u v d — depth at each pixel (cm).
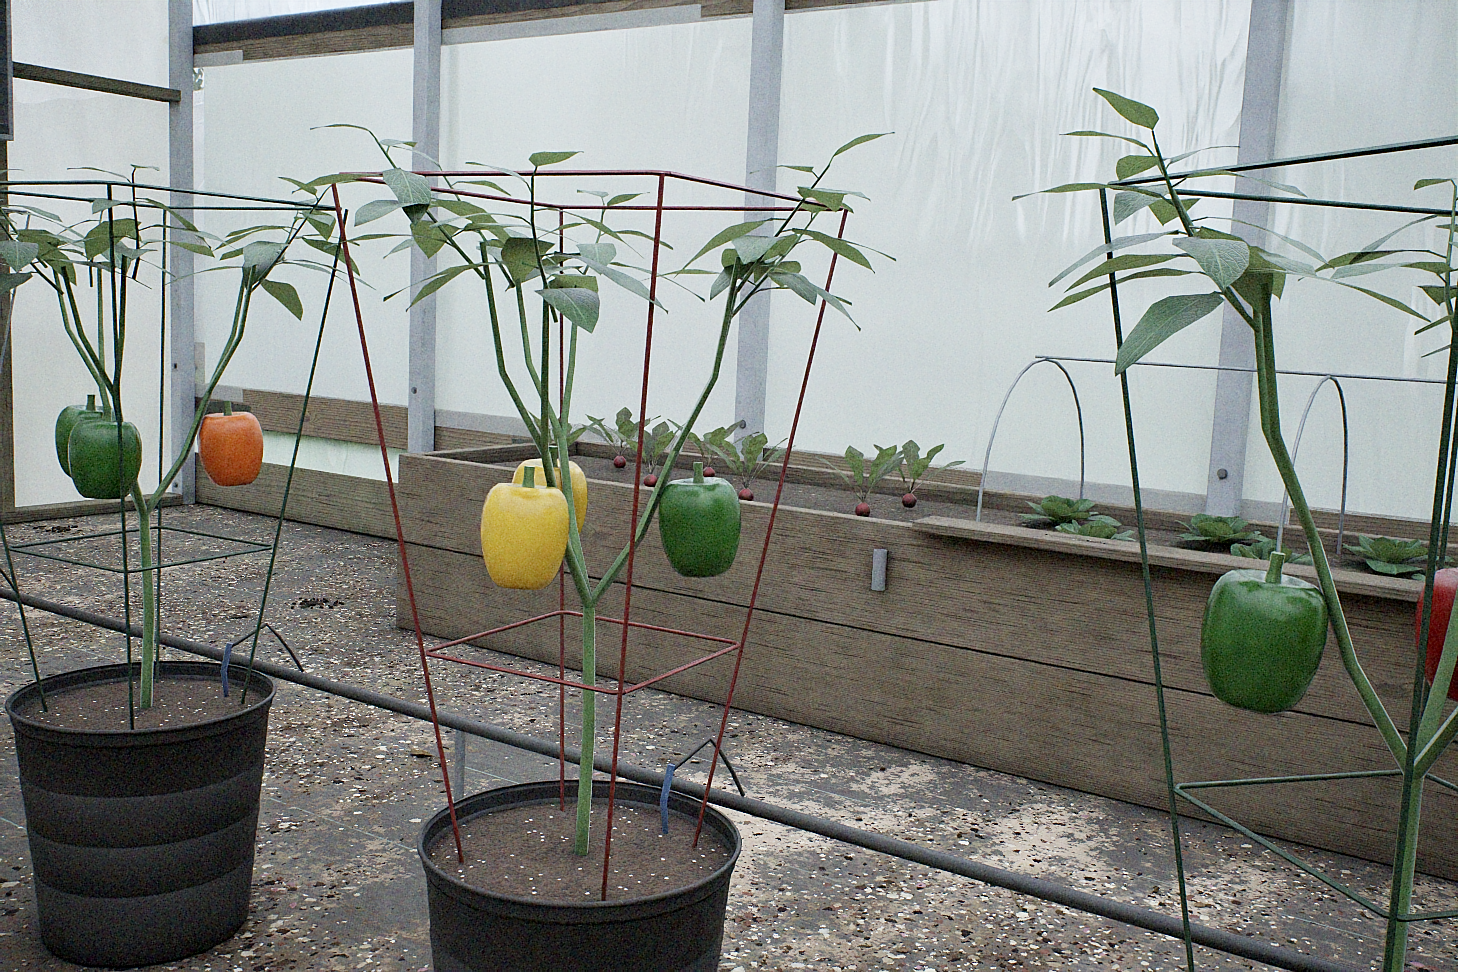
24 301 449.4
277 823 207.8
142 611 335.9
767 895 190.4
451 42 413.1
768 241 112.0
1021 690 242.3
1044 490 320.2
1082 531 252.2
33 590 352.8
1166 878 202.5
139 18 471.8
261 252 157.4
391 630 328.4
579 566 129.4
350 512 455.2
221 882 166.9
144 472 492.2
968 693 248.1
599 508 292.8
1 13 415.6
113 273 142.4
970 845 211.7
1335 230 280.9
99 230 148.8
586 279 115.0
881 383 341.8
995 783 240.3
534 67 395.8
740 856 203.4
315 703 268.3
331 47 442.5
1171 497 304.0
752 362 354.9
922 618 252.1
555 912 116.7
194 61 481.8
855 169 341.0
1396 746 89.7
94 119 462.4
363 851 199.0
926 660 252.3
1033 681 240.9
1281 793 219.0
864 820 220.0
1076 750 237.6
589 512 294.4
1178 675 226.6
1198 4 292.1
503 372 117.1
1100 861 207.7
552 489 117.1
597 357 391.6
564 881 124.6
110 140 467.9
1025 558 239.9
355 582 379.9
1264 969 175.2
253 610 342.1
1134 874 203.4
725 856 133.2
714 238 117.4
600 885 124.5
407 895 185.2
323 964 165.3
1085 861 207.5
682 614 282.7
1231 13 288.6
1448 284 100.0
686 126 368.1
